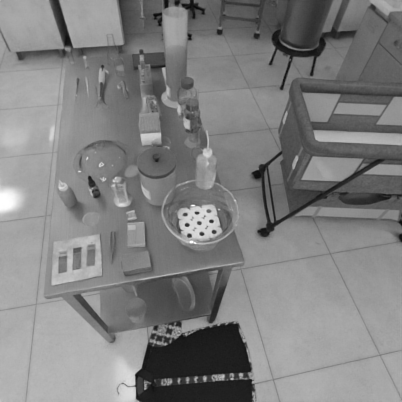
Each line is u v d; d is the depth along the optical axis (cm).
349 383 152.7
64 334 161.4
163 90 148.6
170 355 156.9
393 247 198.7
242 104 280.4
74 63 159.6
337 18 345.2
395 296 179.6
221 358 156.8
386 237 202.9
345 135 177.8
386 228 207.0
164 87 150.0
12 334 160.6
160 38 345.2
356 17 338.8
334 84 162.0
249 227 203.8
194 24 367.4
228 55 329.0
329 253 194.6
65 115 135.4
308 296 177.8
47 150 238.5
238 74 308.6
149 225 104.0
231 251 99.3
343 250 196.1
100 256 96.3
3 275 179.0
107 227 103.0
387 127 185.6
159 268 95.1
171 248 99.2
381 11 222.7
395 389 151.9
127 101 142.7
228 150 245.2
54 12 287.2
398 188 160.0
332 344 163.0
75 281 91.8
